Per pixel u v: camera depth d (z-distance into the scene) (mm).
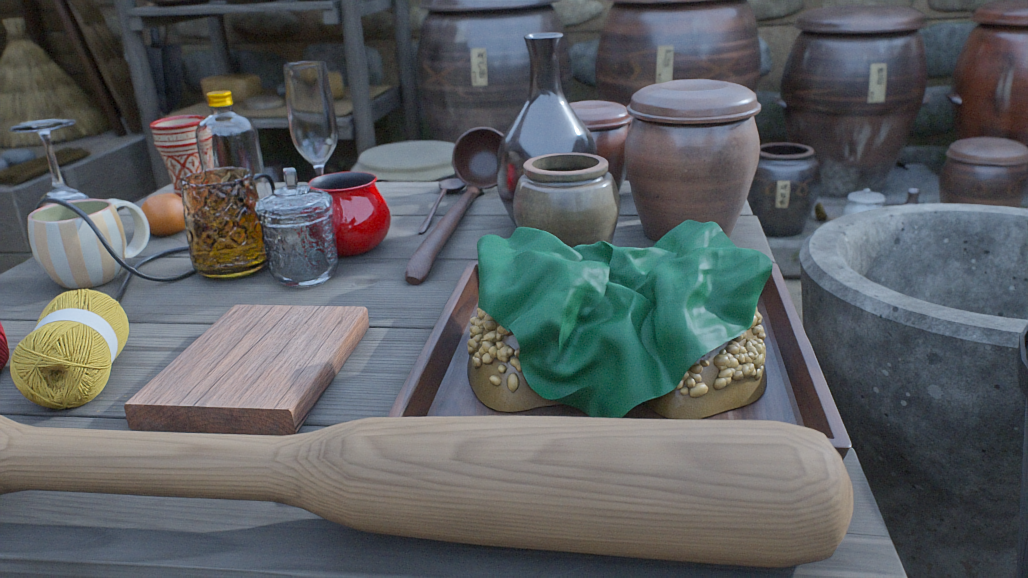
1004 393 848
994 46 2475
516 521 465
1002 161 2181
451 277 924
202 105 2899
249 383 667
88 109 2973
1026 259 1143
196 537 532
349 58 2538
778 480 441
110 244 929
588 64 3084
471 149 1246
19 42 2862
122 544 529
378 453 483
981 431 879
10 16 3067
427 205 1184
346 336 744
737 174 927
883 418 953
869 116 2504
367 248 992
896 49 2450
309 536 527
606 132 1113
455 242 1033
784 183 2274
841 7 2632
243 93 2879
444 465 473
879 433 975
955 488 949
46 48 3129
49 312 720
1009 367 834
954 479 940
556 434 476
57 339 667
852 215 1177
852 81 2474
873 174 2632
